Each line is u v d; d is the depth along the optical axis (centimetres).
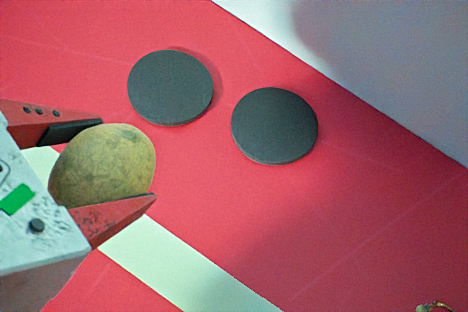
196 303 66.9
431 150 72.3
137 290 67.1
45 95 72.6
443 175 71.6
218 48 74.8
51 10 75.4
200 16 75.9
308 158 71.6
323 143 72.1
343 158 71.7
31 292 47.0
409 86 69.6
